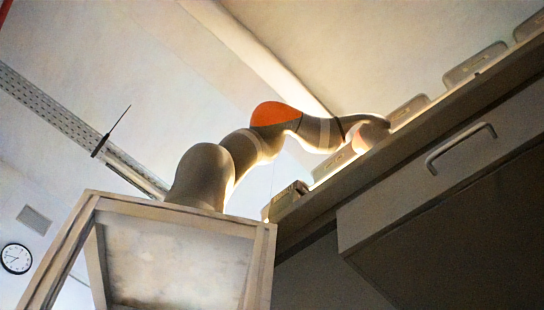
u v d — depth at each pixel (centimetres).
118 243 84.7
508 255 69.1
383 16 235.6
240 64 217.1
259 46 249.6
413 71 261.8
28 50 265.4
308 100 266.2
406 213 65.3
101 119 312.0
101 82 286.8
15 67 275.8
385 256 72.7
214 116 306.1
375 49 253.8
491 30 229.7
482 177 58.1
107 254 87.5
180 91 291.2
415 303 81.7
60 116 238.0
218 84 227.5
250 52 231.1
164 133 320.2
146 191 275.6
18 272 314.4
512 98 58.4
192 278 91.1
